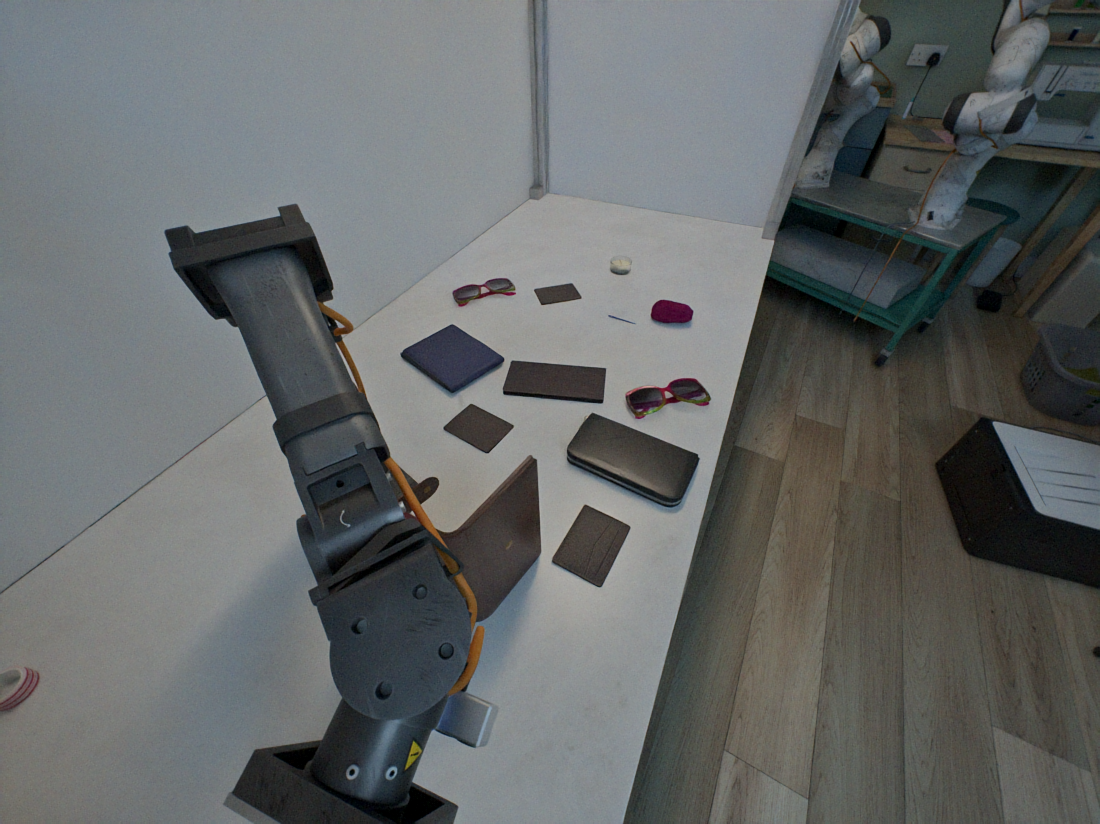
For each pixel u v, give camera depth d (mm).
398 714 183
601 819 416
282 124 716
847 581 1351
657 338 949
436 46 956
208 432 757
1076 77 1853
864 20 1589
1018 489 1280
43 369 547
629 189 1436
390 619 198
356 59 798
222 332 728
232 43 622
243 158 679
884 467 1654
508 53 1186
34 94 476
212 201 658
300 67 715
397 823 232
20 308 514
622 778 436
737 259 1198
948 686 1153
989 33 2132
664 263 1186
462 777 438
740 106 1175
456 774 440
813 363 2086
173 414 698
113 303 589
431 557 212
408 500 324
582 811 420
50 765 448
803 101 1114
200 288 324
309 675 503
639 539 618
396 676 189
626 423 774
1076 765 1039
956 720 1102
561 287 1093
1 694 493
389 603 200
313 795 218
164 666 511
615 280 1125
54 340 548
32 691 492
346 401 294
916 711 1116
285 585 576
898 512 1518
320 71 746
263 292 305
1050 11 1975
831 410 1867
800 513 1520
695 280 1121
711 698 1140
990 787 1012
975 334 2235
